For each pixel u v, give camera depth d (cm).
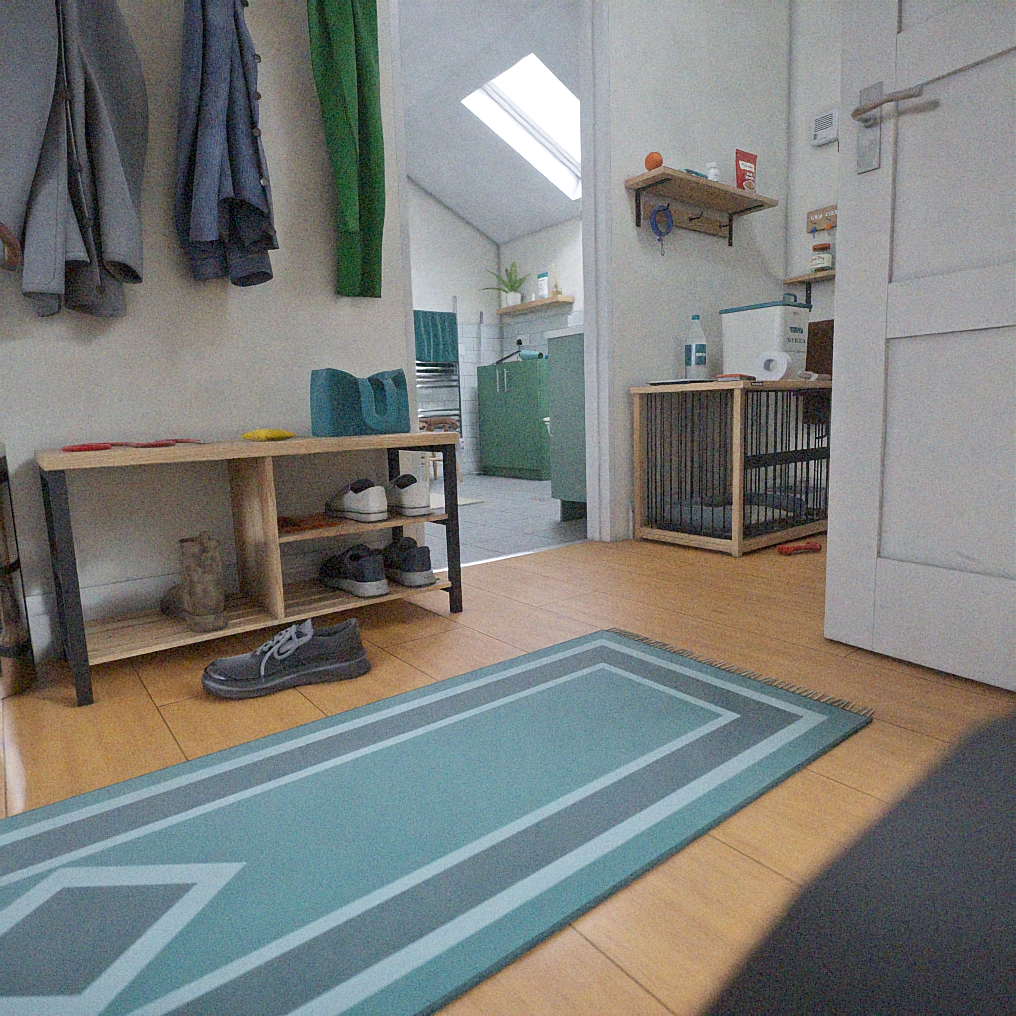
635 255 247.7
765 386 219.5
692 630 151.2
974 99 109.6
